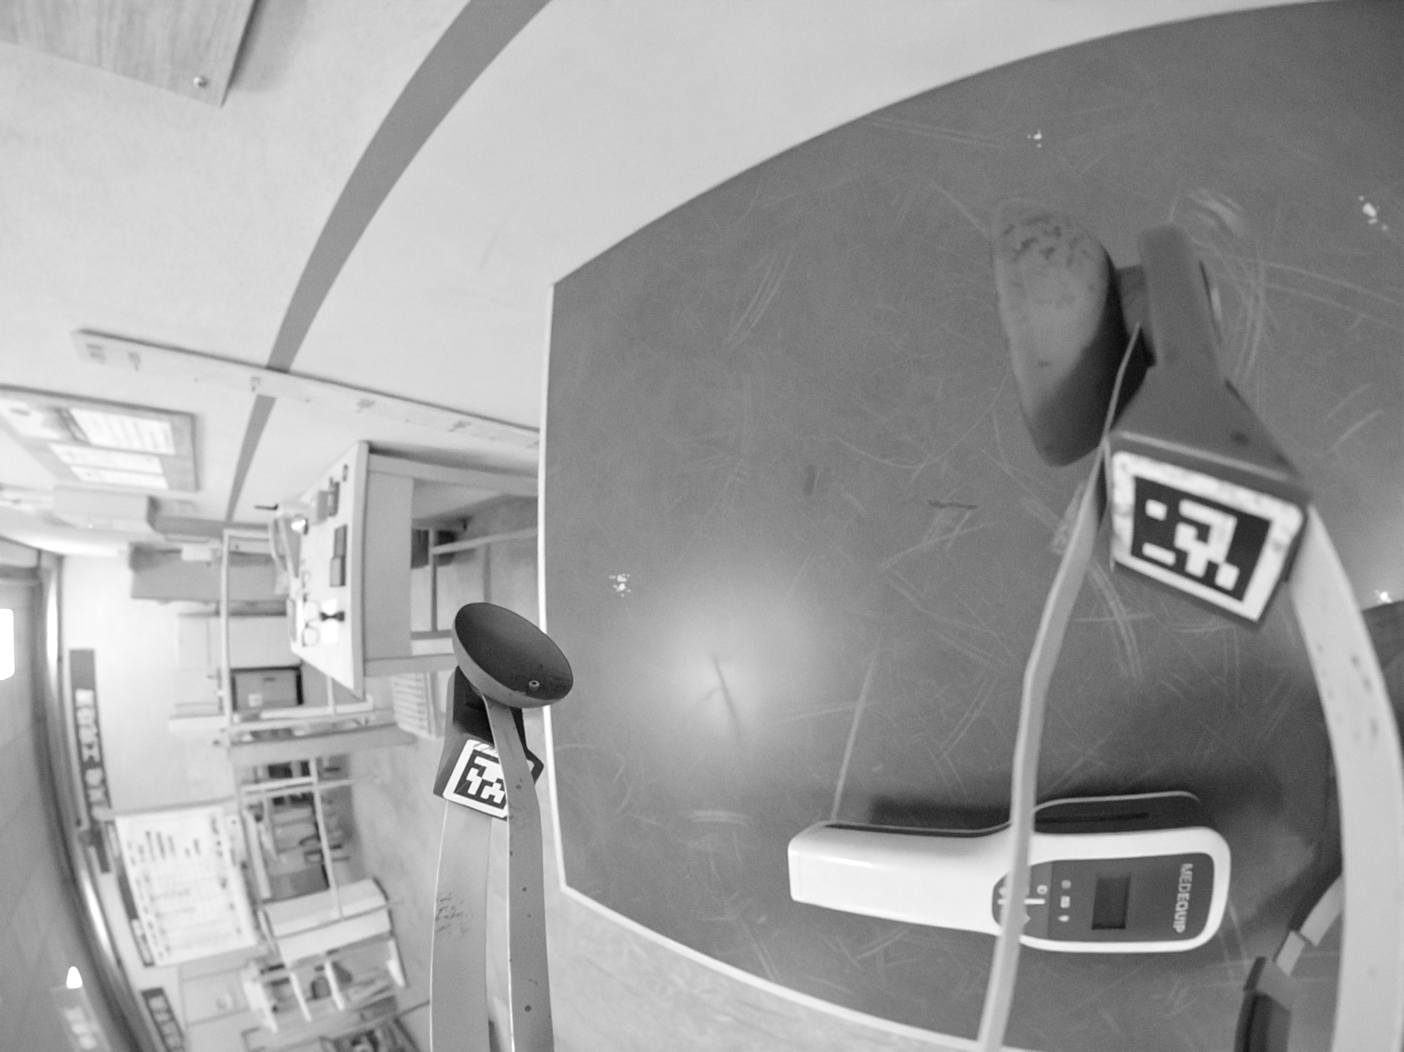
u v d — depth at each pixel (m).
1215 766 0.160
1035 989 0.189
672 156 0.355
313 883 4.267
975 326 0.256
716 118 0.316
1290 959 0.097
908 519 0.276
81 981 1.650
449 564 2.183
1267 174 0.140
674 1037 1.212
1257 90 0.131
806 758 0.301
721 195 0.381
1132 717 0.191
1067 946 0.150
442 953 0.079
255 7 0.147
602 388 0.450
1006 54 0.228
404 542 1.078
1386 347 0.109
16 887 1.296
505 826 1.820
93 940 2.069
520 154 0.335
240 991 2.701
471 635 0.138
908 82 0.269
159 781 3.390
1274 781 0.138
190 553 2.410
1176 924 0.122
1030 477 0.235
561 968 1.576
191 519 1.742
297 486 1.342
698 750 0.353
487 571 1.966
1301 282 0.137
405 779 2.529
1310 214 0.127
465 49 0.229
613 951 1.403
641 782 0.386
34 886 1.551
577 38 0.237
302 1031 2.530
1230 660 0.163
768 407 0.340
